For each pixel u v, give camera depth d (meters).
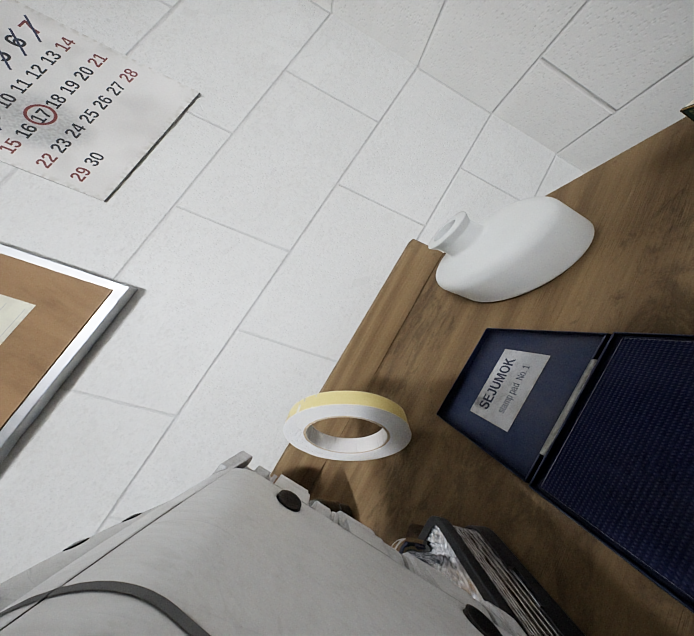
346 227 0.374
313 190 0.365
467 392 0.164
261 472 0.054
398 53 0.408
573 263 0.140
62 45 0.299
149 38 0.325
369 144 0.389
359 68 0.392
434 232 0.408
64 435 0.284
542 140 0.464
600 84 0.362
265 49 0.359
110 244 0.304
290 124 0.362
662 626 0.061
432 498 0.142
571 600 0.076
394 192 0.395
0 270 0.263
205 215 0.330
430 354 0.237
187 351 0.317
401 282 0.357
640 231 0.122
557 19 0.316
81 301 0.278
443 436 0.162
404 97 0.408
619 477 0.075
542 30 0.330
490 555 0.090
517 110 0.430
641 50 0.318
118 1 0.319
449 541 0.090
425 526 0.103
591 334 0.112
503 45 0.357
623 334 0.096
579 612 0.073
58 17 0.303
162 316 0.312
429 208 0.408
